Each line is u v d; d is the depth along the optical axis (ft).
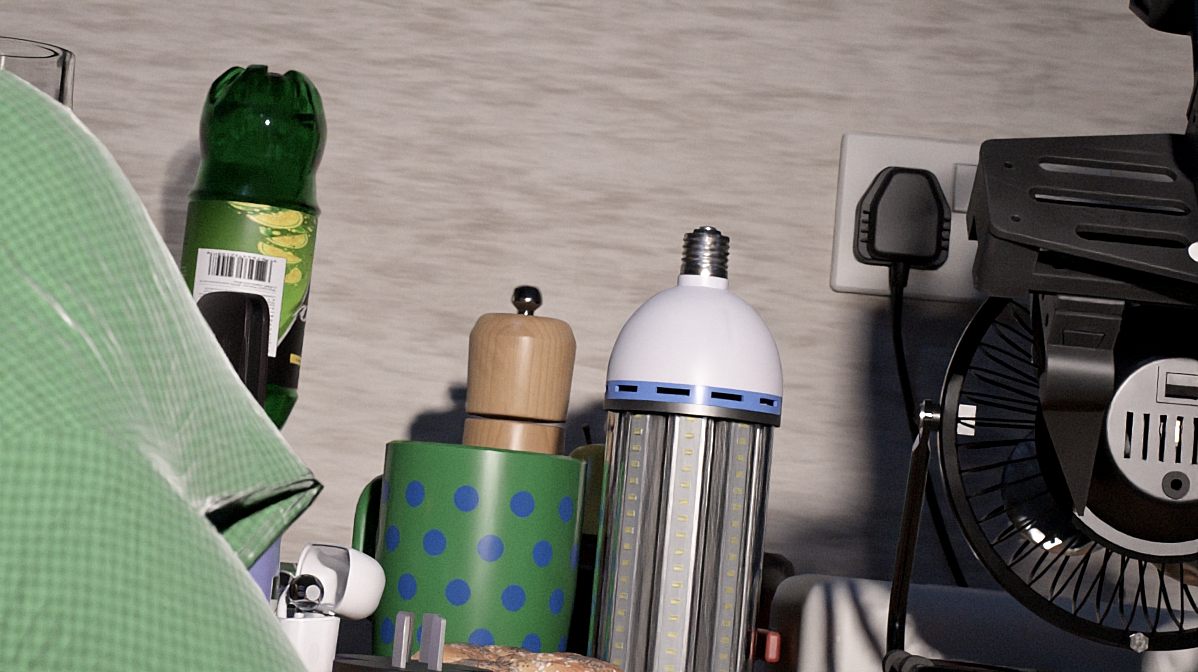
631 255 5.588
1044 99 5.584
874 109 5.597
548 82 5.633
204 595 1.871
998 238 2.904
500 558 4.044
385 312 5.599
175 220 5.637
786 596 4.178
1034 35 5.598
